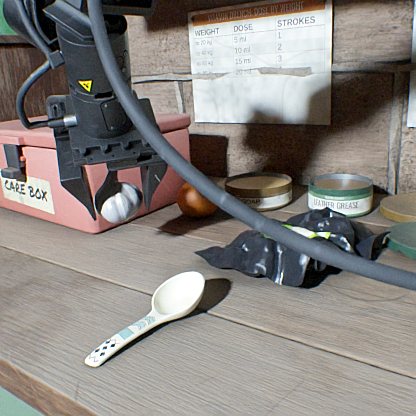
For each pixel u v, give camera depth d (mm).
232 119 804
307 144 743
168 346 347
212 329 365
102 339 362
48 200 640
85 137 416
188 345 347
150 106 482
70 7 349
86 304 419
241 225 595
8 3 373
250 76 758
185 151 708
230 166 847
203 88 821
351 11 643
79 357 341
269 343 342
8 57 871
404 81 629
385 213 585
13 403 407
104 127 404
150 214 666
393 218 571
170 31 836
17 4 342
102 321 388
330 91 687
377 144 677
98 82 362
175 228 601
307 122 723
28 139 625
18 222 671
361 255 463
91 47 335
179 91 854
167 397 293
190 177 168
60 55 356
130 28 889
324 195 594
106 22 336
